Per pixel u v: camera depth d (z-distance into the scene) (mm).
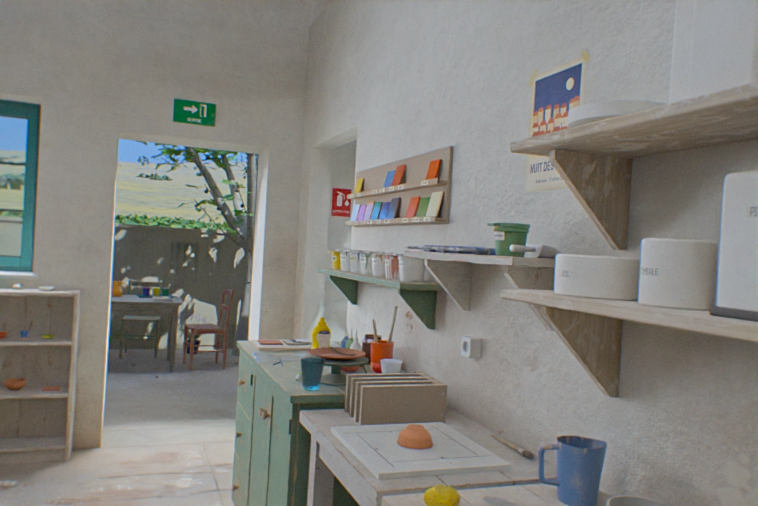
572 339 1564
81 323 4319
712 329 1033
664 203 1508
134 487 3725
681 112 1115
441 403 2186
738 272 1072
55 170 4240
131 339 8191
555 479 1728
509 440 2043
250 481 2965
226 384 6501
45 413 4250
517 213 2077
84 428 4345
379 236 3225
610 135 1330
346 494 2364
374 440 1903
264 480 2654
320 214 4602
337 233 4910
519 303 2041
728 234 1094
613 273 1394
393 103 3137
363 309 3391
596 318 1586
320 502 2190
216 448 4484
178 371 7007
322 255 4616
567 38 1882
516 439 2021
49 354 4247
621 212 1603
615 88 1682
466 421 2241
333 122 4084
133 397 5788
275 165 4732
